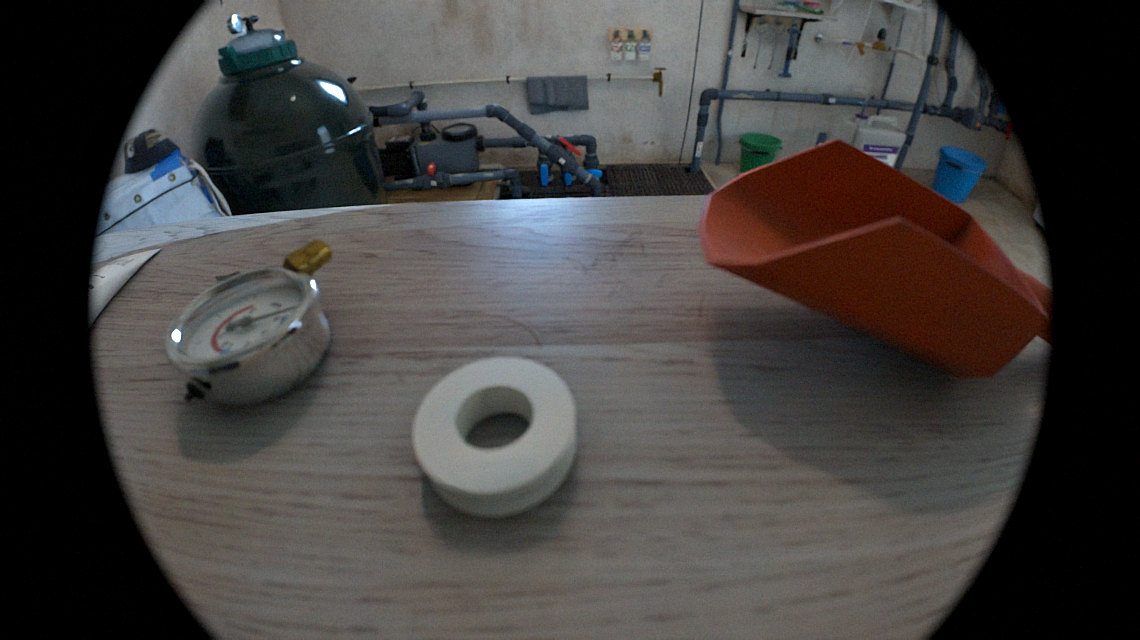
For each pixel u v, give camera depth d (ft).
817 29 6.653
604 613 0.350
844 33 6.658
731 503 0.424
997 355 0.445
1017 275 0.461
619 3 6.508
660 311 0.659
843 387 0.533
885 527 0.390
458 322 0.650
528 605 0.357
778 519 0.407
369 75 7.149
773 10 5.908
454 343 0.615
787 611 0.342
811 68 7.095
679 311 0.658
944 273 0.406
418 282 0.734
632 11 6.587
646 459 0.466
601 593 0.363
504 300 0.690
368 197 4.986
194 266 0.807
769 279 0.484
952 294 0.417
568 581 0.372
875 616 0.328
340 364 0.586
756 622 0.337
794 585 0.358
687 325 0.633
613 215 0.907
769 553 0.382
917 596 0.333
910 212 0.605
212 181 4.054
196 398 0.537
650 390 0.540
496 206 0.953
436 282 0.733
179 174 3.437
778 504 0.420
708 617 0.343
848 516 0.404
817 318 0.638
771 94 7.021
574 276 0.737
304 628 0.333
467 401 0.475
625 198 0.969
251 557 0.379
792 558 0.377
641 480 0.447
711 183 7.469
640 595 0.361
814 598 0.347
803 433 0.484
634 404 0.524
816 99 7.031
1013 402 0.492
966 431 0.467
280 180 4.106
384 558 0.387
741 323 0.634
